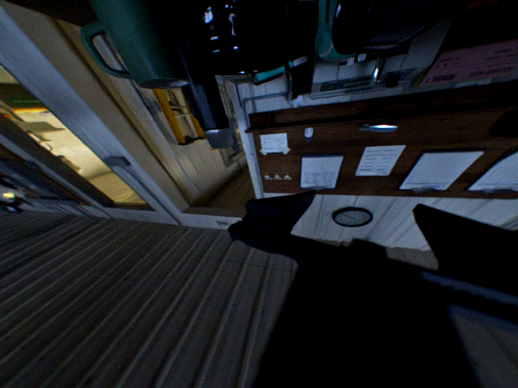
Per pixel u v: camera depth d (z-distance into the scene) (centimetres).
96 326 109.5
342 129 74.6
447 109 59.7
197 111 36.5
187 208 185.9
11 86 224.7
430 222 10.4
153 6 18.1
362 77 32.8
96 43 105.1
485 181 77.5
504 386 70.8
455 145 69.7
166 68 20.9
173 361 90.3
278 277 128.2
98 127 107.7
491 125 62.0
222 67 26.0
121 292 131.6
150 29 18.4
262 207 10.2
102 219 243.1
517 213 91.6
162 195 157.1
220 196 262.8
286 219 11.2
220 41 16.3
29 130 157.2
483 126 62.7
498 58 37.7
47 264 170.0
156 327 105.0
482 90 55.4
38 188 185.2
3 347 105.8
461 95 57.4
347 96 66.0
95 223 230.8
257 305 110.2
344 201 113.2
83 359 95.6
